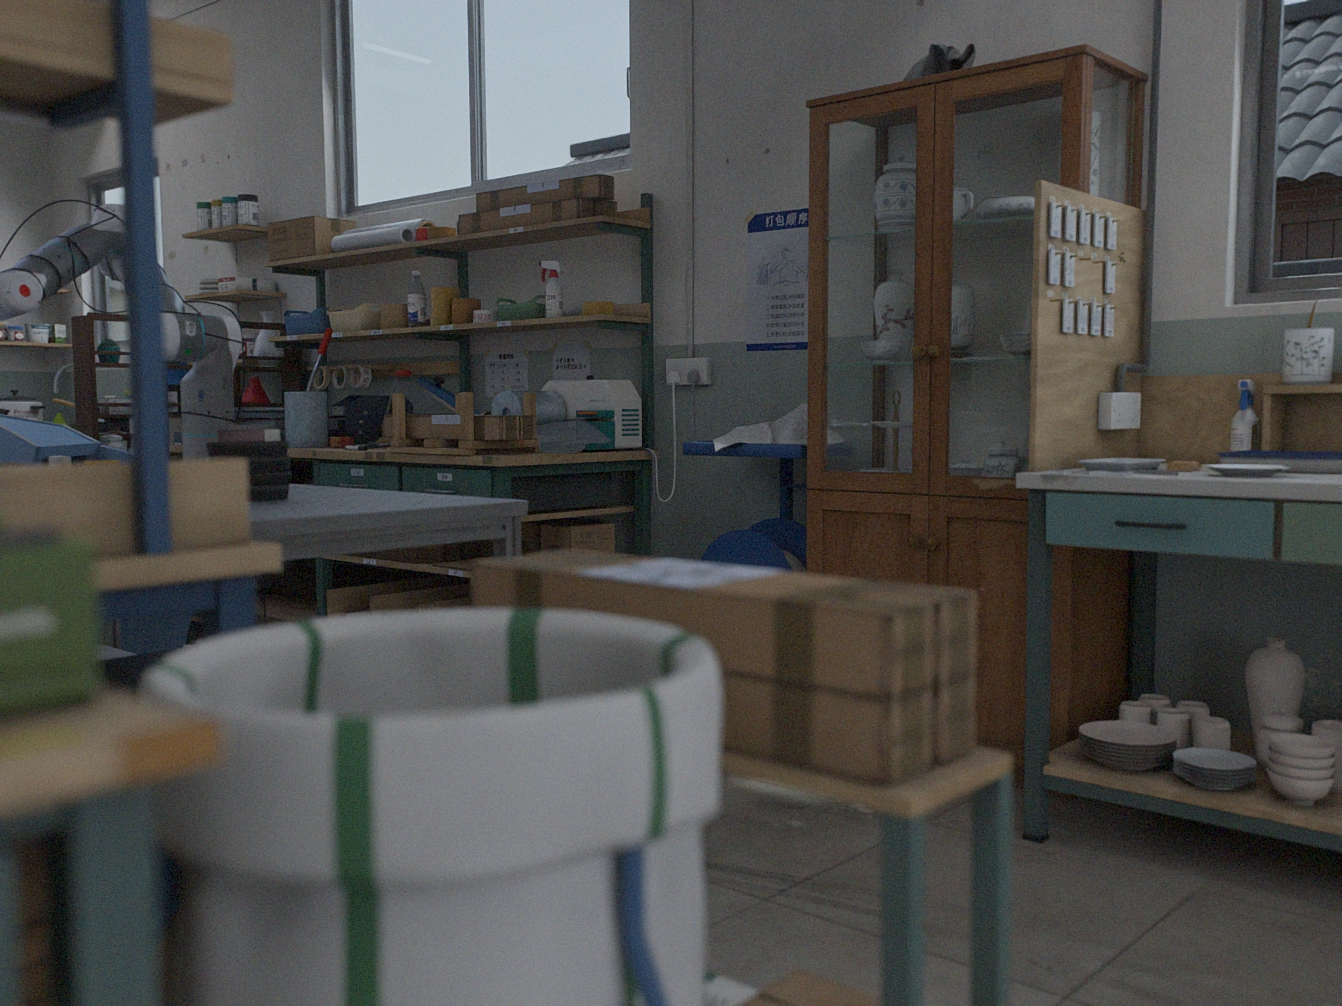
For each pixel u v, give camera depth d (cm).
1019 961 215.4
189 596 127.9
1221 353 304.6
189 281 623.8
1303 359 280.6
